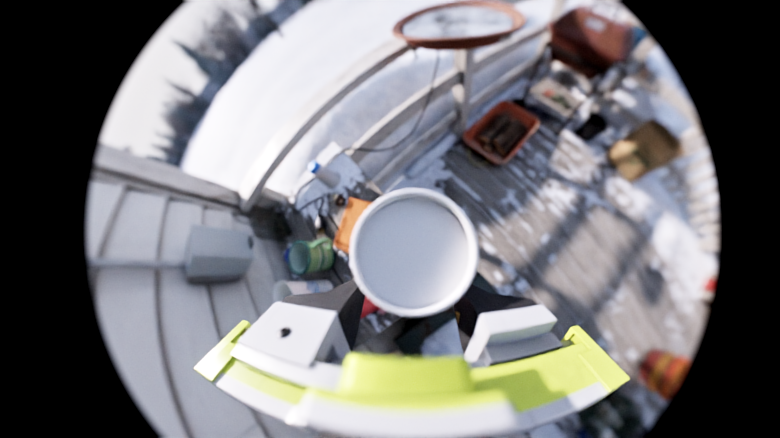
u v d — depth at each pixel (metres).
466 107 0.889
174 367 0.097
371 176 1.121
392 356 0.345
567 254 0.852
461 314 0.085
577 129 0.911
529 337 0.053
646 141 0.443
